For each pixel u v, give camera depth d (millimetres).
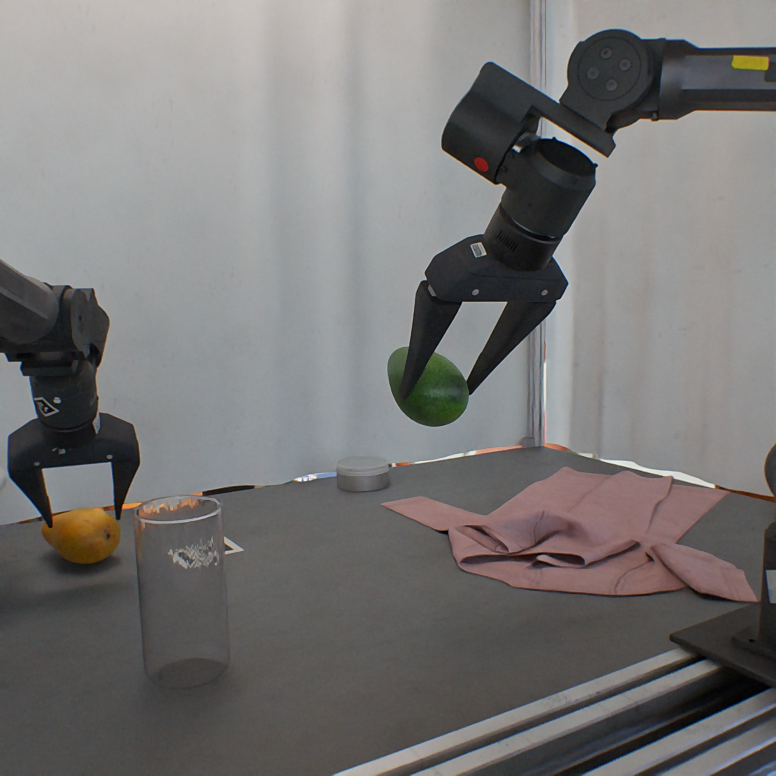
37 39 1058
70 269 1111
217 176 1202
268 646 706
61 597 824
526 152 594
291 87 1246
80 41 1082
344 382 1335
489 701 606
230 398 1253
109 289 1136
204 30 1166
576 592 815
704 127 1201
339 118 1281
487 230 639
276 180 1232
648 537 974
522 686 628
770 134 1094
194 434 1223
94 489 1157
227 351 1242
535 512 955
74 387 738
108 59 1102
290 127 1251
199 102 1174
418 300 663
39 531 1050
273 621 759
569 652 684
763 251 1119
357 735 564
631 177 1324
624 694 534
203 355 1221
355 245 1324
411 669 660
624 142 1322
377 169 1337
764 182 1107
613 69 548
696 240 1232
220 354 1237
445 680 640
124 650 702
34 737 565
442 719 583
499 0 1424
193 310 1203
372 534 1017
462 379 760
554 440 1550
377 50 1312
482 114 590
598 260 1401
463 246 641
